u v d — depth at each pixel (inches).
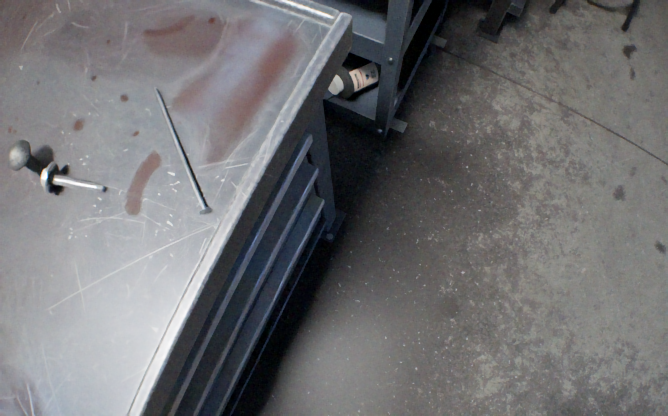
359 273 49.99
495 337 48.19
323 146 29.69
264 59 17.42
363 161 52.98
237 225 15.67
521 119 54.20
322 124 26.84
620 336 47.84
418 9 36.46
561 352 47.63
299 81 16.72
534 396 46.53
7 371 14.50
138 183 16.27
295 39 17.65
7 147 16.77
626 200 51.72
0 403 14.10
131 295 15.32
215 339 23.59
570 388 46.61
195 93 17.11
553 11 57.59
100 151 16.62
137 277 15.47
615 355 47.32
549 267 49.93
